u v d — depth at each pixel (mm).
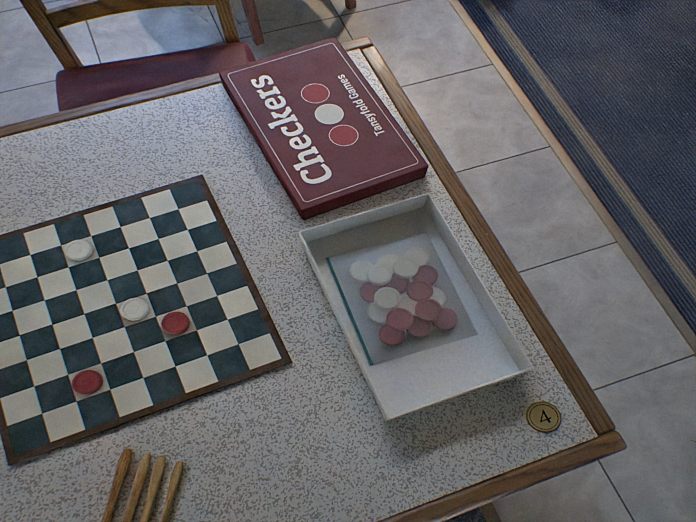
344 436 654
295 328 706
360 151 774
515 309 722
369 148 776
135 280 723
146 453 632
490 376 683
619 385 1415
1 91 1754
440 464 644
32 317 700
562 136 1724
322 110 801
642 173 1675
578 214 1614
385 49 1854
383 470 640
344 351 695
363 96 813
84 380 660
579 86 1806
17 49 1824
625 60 1854
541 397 677
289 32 1876
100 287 718
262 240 755
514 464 645
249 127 806
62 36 1176
